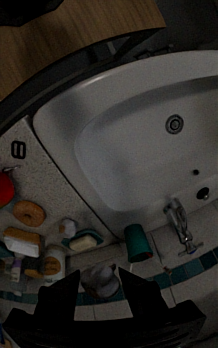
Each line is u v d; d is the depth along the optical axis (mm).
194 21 557
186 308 73
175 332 55
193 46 722
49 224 363
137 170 471
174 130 421
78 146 276
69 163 266
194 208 451
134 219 414
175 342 55
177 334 55
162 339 53
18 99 768
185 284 312
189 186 383
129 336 50
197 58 176
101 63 672
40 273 387
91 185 312
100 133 374
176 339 55
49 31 156
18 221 335
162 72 192
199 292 278
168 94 343
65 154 253
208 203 456
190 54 172
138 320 69
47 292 85
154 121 393
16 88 216
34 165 251
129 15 163
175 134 429
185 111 386
